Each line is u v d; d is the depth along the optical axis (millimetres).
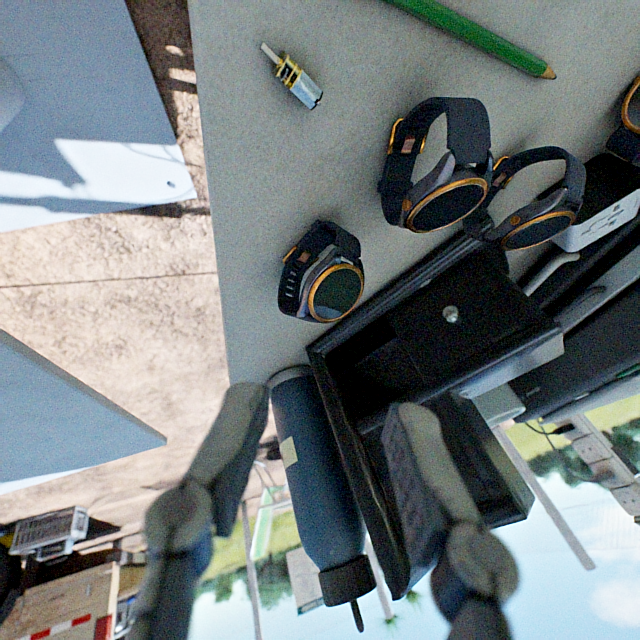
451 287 281
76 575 2769
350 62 151
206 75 139
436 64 163
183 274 1123
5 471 326
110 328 1227
